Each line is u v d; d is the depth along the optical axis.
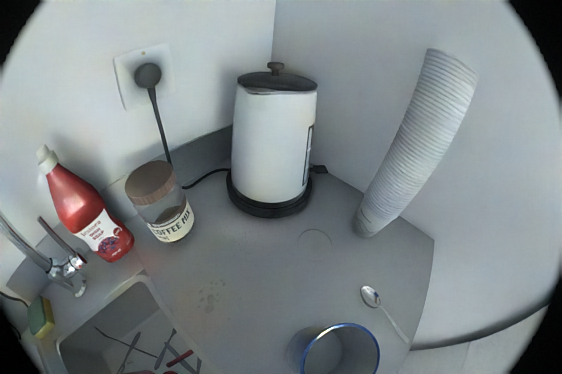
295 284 0.229
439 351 0.304
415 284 0.219
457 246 0.246
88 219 0.142
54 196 0.094
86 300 0.135
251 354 0.153
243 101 0.204
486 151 0.144
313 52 0.284
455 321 0.280
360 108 0.292
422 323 0.411
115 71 0.126
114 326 0.168
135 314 0.212
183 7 0.149
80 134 0.139
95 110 0.145
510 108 0.073
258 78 0.197
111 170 0.210
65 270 0.114
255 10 0.236
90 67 0.104
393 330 0.167
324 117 0.357
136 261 0.217
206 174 0.370
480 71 0.094
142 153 0.249
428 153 0.148
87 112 0.135
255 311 0.197
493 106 0.103
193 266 0.232
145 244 0.242
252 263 0.248
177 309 0.181
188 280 0.215
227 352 0.151
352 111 0.307
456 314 0.275
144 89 0.172
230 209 0.318
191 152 0.330
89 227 0.146
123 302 0.179
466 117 0.154
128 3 0.084
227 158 0.426
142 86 0.155
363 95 0.274
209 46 0.232
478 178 0.173
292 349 0.137
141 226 0.265
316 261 0.257
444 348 0.291
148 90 0.166
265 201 0.294
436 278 0.316
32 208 0.083
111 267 0.195
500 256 0.146
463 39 0.087
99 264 0.190
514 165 0.098
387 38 0.181
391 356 0.136
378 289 0.220
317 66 0.298
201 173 0.383
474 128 0.150
